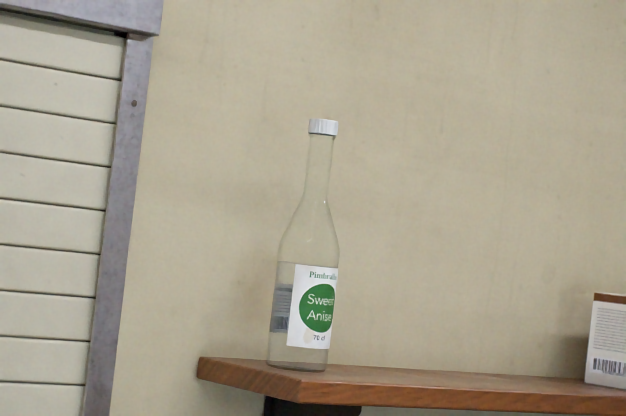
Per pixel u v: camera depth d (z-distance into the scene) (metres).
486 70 2.293
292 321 1.946
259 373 1.919
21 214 1.845
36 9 1.816
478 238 2.300
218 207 2.035
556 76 2.375
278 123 2.083
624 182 2.473
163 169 1.984
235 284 2.056
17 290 1.849
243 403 2.073
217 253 2.037
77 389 1.900
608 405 2.161
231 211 2.047
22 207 1.846
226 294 2.049
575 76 2.399
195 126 2.008
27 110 1.848
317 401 1.870
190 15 1.996
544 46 2.358
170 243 1.995
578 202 2.416
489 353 2.324
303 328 1.945
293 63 2.092
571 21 2.388
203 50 2.010
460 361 2.291
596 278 2.447
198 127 2.011
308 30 2.104
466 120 2.275
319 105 2.121
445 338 2.272
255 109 2.061
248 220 2.063
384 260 2.199
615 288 2.473
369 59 2.166
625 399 2.180
